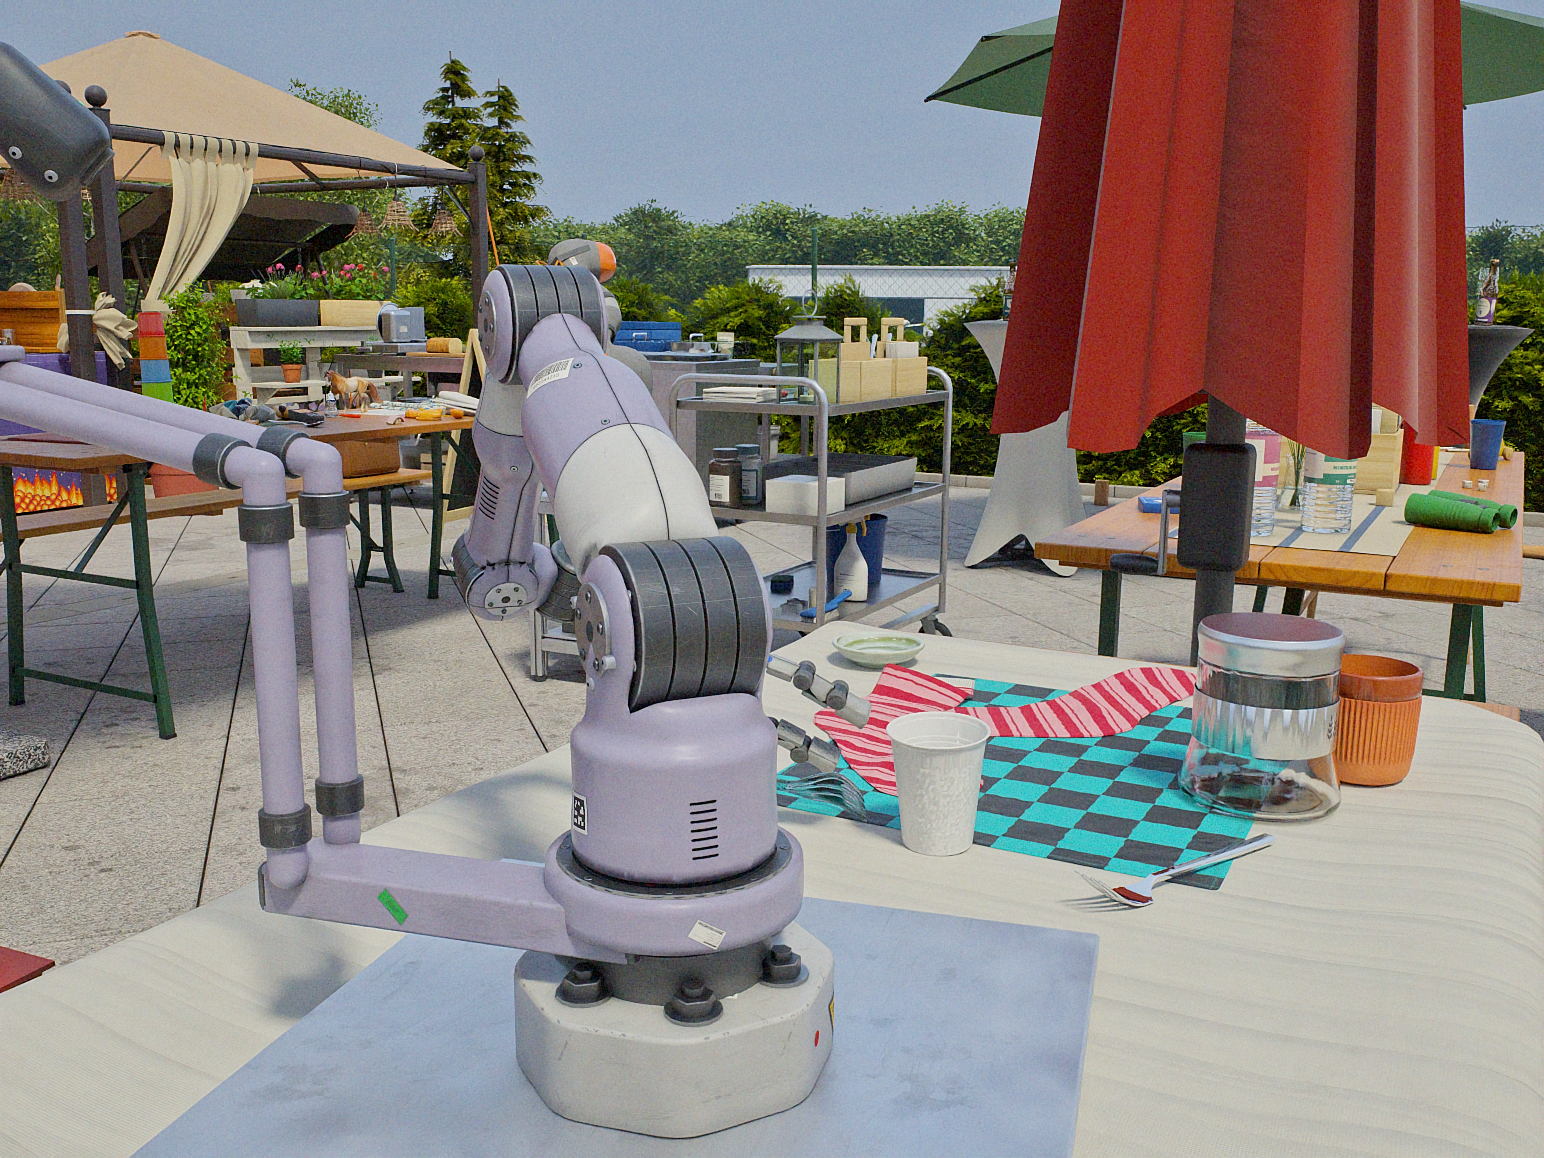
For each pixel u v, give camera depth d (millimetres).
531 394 688
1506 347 5562
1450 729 1223
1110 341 1562
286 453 644
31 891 2724
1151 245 1551
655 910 584
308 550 649
